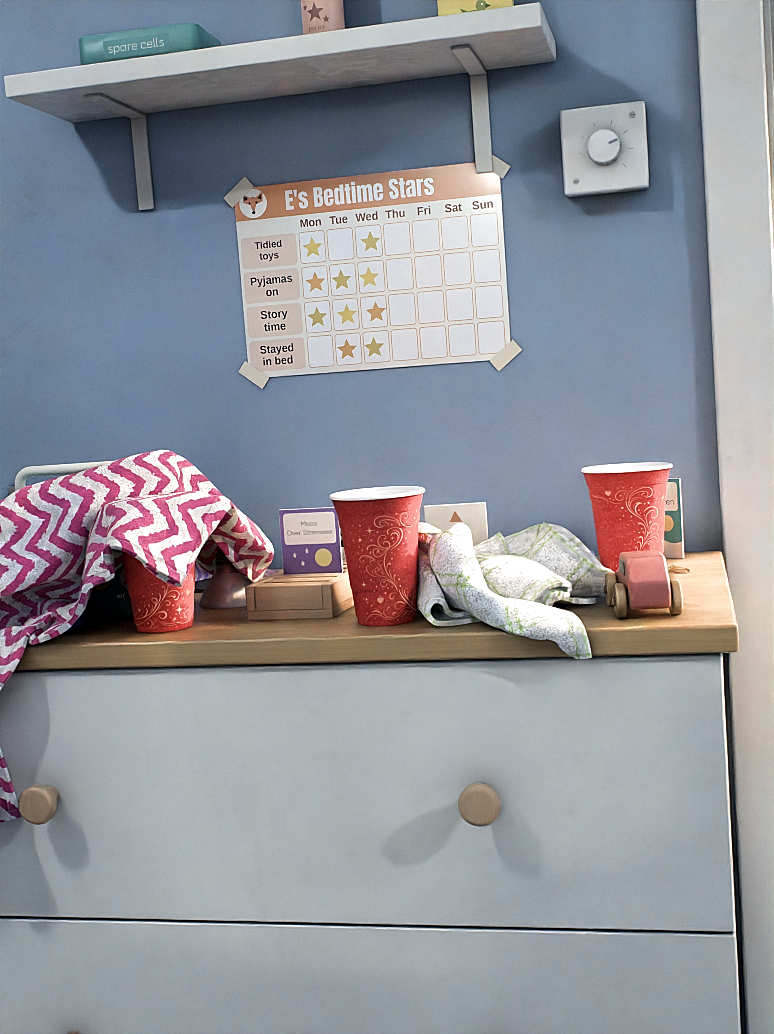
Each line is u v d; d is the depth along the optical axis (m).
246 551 1.194
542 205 1.381
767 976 1.404
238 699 1.082
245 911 1.102
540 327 1.396
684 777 1.008
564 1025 1.052
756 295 1.328
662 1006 1.032
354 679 1.058
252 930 1.103
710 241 1.333
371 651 1.046
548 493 1.413
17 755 1.133
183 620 1.130
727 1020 1.022
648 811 1.017
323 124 1.422
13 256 1.519
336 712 1.065
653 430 1.382
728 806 1.004
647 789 1.016
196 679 1.089
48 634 1.098
